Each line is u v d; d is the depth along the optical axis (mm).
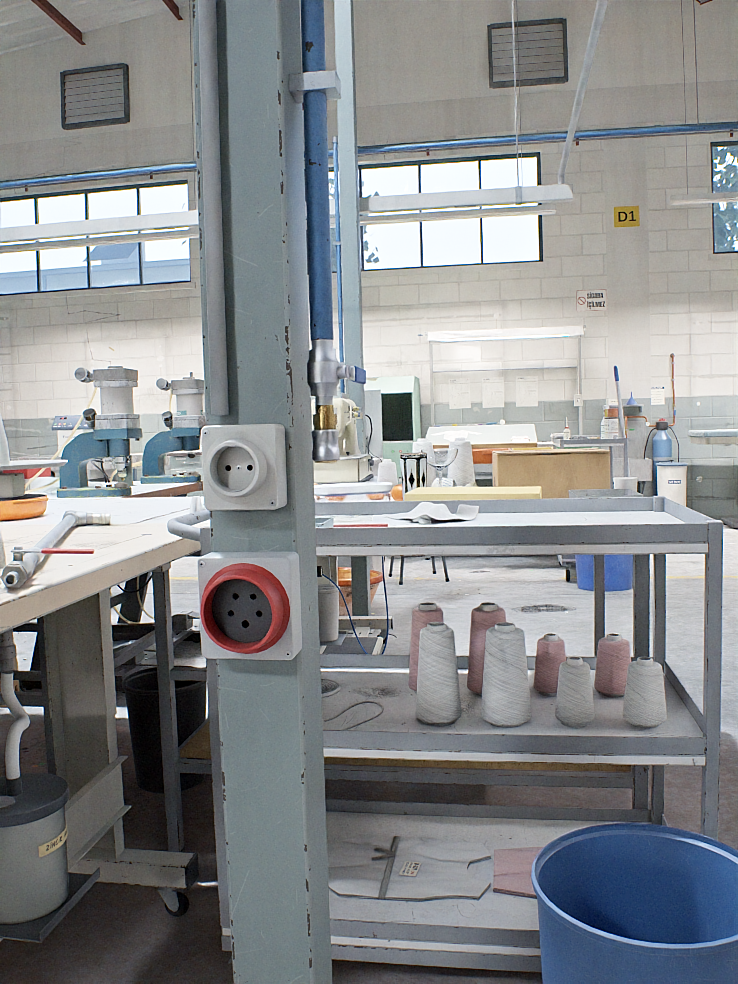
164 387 3685
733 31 7631
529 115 7975
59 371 8920
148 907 1695
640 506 1653
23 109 8775
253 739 747
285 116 711
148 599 4957
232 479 701
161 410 8773
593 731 1351
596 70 7853
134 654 2420
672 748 1239
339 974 1467
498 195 3855
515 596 4747
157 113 8550
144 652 3477
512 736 1276
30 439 9031
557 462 2210
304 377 767
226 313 722
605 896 1180
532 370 8155
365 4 8142
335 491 2089
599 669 1523
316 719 789
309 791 755
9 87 8783
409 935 1325
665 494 7585
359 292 3903
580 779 1762
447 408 8310
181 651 3749
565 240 8017
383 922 1331
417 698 1417
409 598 4784
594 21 2329
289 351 717
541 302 8095
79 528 1755
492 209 6973
